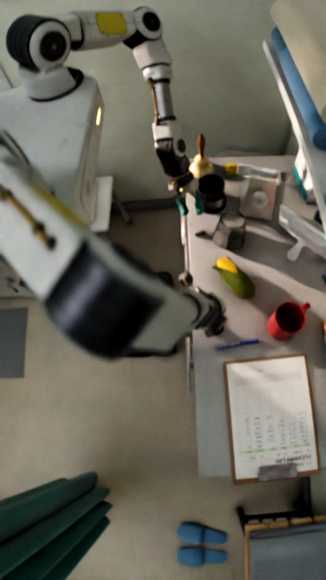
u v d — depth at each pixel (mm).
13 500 885
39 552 711
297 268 903
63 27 487
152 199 1991
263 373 801
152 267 1918
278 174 833
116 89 1227
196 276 919
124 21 579
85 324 249
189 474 1484
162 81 700
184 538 1336
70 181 492
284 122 1401
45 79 534
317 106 433
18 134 555
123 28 583
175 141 756
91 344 254
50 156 520
